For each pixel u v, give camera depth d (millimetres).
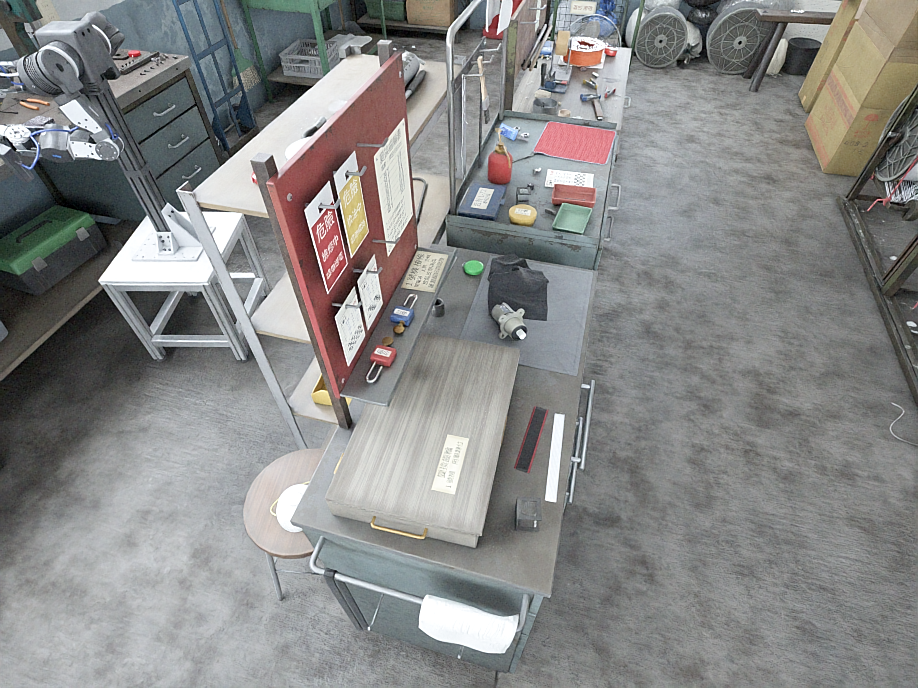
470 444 914
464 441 917
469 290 1285
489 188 1554
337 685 1440
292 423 1533
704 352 2267
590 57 2362
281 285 1334
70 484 1851
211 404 2085
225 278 1107
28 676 1456
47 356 2260
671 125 3737
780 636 1519
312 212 650
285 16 4046
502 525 882
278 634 1526
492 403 973
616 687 1435
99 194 2438
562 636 1520
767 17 3823
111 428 2009
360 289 840
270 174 603
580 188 1568
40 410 2067
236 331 2125
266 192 620
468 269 1319
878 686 1435
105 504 1799
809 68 4347
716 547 1695
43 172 2410
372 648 1501
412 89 1274
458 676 1453
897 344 2263
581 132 1847
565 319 1214
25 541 1713
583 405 2078
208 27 3310
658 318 2410
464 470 880
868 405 2075
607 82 2278
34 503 1803
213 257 1066
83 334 2349
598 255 1451
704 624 1541
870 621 1545
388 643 1509
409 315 1010
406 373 1023
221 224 2119
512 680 1447
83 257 2331
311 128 1138
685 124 3748
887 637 1517
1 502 1805
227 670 1464
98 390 2134
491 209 1479
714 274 2621
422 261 1148
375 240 911
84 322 2400
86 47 1473
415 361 1044
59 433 1995
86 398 2107
